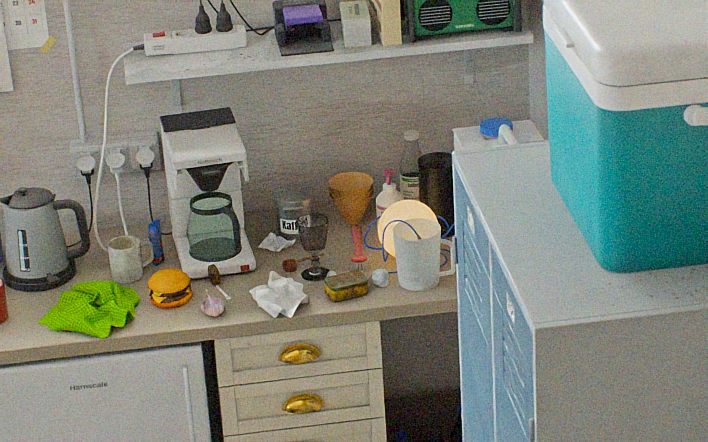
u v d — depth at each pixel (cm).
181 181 474.1
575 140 274.4
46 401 450.0
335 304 453.4
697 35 256.0
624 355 258.9
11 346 443.7
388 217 465.8
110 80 481.2
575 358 258.0
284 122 492.9
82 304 451.6
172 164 453.8
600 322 256.1
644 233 265.0
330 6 481.0
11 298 465.2
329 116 493.9
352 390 463.1
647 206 263.1
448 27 465.1
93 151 482.9
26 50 474.7
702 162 261.2
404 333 525.0
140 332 446.3
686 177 261.9
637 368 260.1
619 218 263.6
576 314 257.9
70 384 449.0
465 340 316.8
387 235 465.3
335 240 484.0
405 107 495.8
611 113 256.6
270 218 497.6
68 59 477.2
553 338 256.2
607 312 257.9
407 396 528.1
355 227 486.7
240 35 467.4
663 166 260.6
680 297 260.6
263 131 493.1
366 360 459.2
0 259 478.5
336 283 454.1
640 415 263.5
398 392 532.9
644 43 254.4
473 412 316.9
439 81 494.0
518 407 274.4
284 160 497.5
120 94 483.2
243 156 456.1
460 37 467.0
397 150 500.8
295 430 464.8
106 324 446.4
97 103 483.4
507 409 283.3
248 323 448.1
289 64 460.4
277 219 485.5
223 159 455.3
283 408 461.4
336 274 467.2
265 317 449.6
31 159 487.4
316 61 461.0
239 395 458.4
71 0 470.8
